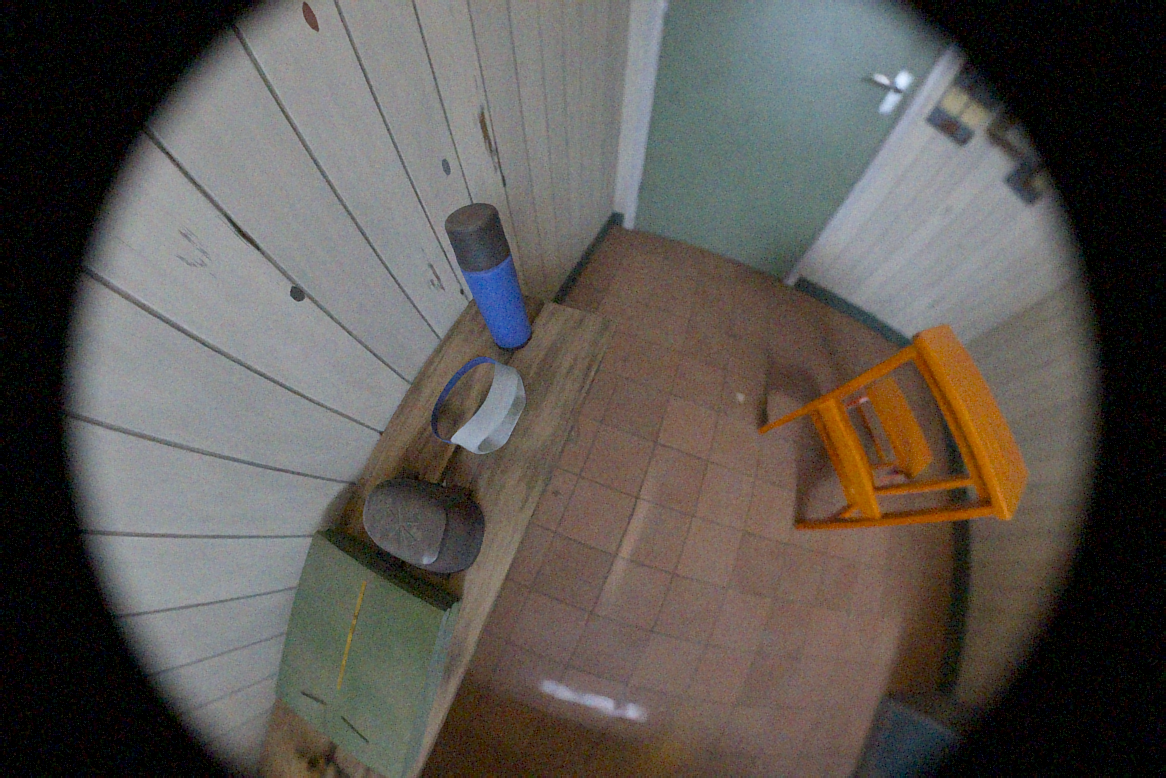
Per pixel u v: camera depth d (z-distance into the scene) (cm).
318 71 10.7
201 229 9.9
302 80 10.2
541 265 81.6
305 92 11.2
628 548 74.6
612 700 54.4
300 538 28.7
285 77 8.9
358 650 22.7
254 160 11.1
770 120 62.7
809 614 61.9
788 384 97.7
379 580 27.4
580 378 47.0
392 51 14.8
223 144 8.1
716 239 122.1
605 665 59.5
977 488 24.6
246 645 17.5
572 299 113.1
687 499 80.5
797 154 68.6
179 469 12.2
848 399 95.3
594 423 90.7
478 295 35.1
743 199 96.9
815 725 43.2
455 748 44.3
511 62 29.2
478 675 56.7
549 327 51.5
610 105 69.5
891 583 61.8
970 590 46.6
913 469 53.4
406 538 29.5
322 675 20.0
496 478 40.0
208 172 8.3
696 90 64.0
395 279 35.1
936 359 31.1
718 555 72.8
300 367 25.0
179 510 12.1
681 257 127.5
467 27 19.0
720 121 71.3
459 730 47.5
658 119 79.6
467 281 33.2
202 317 12.5
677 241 133.6
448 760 41.9
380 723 18.3
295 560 27.7
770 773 37.1
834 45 31.1
